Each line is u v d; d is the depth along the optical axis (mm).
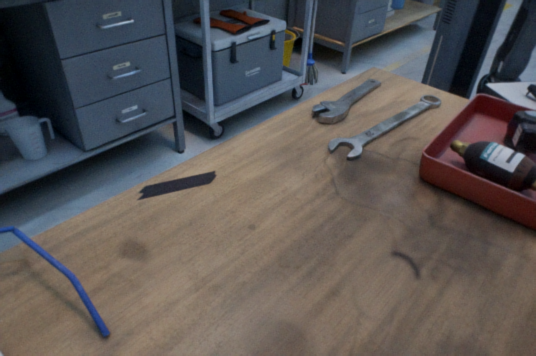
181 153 2098
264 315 344
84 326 328
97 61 1541
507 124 625
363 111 651
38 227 1631
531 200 426
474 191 465
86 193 1811
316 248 408
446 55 1539
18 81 1955
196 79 2207
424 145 577
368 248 412
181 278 370
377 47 3556
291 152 546
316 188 486
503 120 628
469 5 1422
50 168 1596
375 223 442
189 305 348
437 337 335
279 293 363
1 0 1228
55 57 1454
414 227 440
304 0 3043
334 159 537
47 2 1326
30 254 384
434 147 527
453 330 341
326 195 476
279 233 423
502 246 424
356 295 365
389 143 577
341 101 654
